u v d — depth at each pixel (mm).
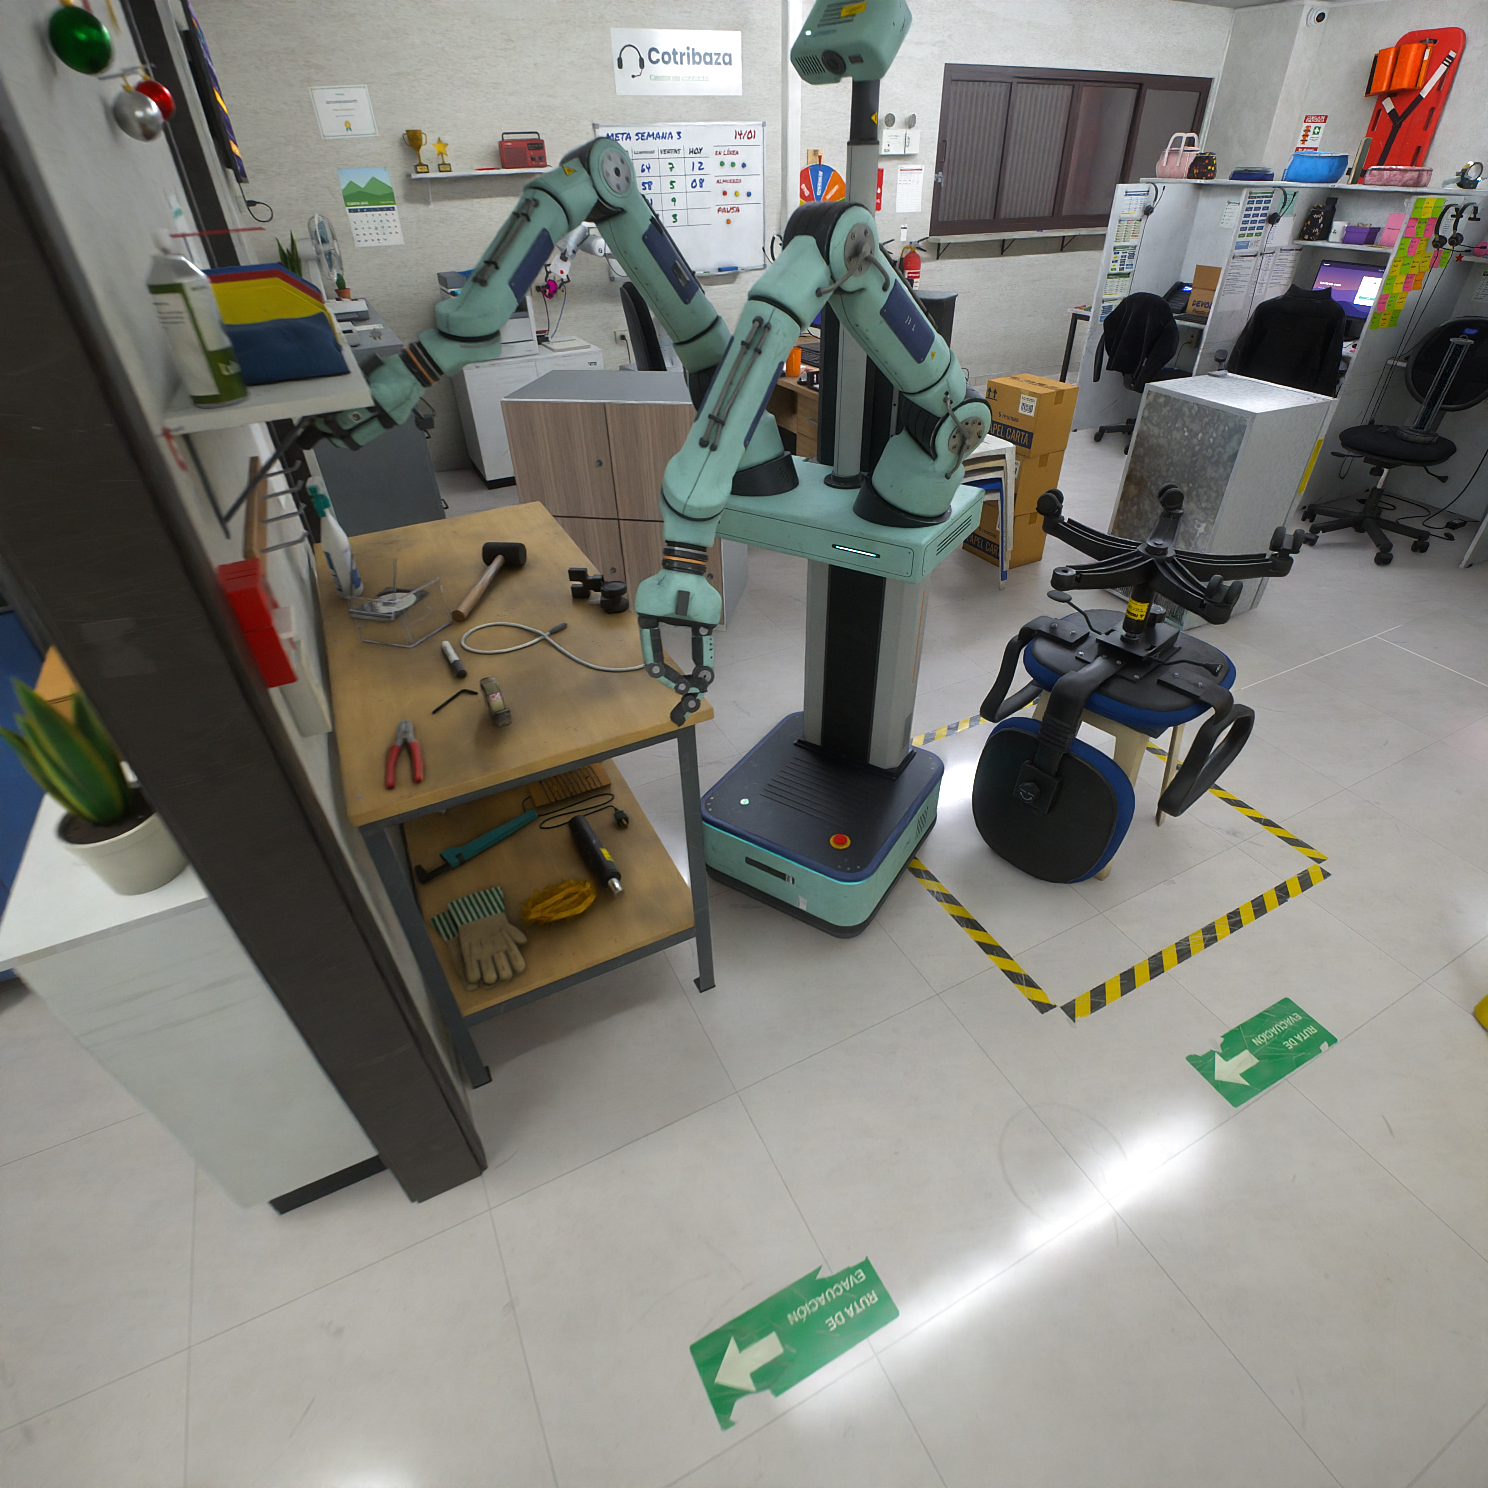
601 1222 1432
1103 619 2067
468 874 1807
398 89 3899
